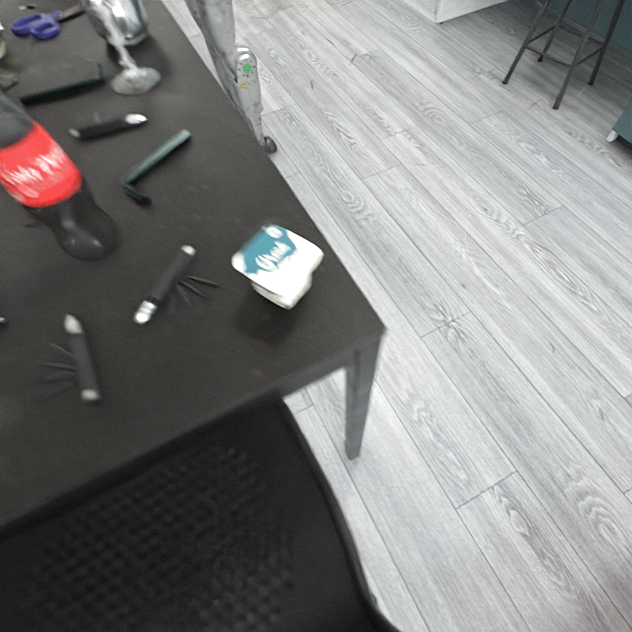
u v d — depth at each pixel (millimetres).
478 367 1118
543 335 1159
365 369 441
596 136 1586
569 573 871
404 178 1513
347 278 396
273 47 2032
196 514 538
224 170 485
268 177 475
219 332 371
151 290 399
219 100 558
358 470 995
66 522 535
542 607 844
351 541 487
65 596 496
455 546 905
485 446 1011
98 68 593
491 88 1778
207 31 1183
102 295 398
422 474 984
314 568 490
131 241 433
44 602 490
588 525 915
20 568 504
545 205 1413
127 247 429
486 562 888
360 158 1581
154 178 483
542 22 2045
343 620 445
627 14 1791
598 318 1180
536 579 868
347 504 957
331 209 1448
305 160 1588
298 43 2042
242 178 476
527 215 1394
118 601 496
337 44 2021
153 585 504
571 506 936
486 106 1714
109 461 317
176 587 502
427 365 1127
